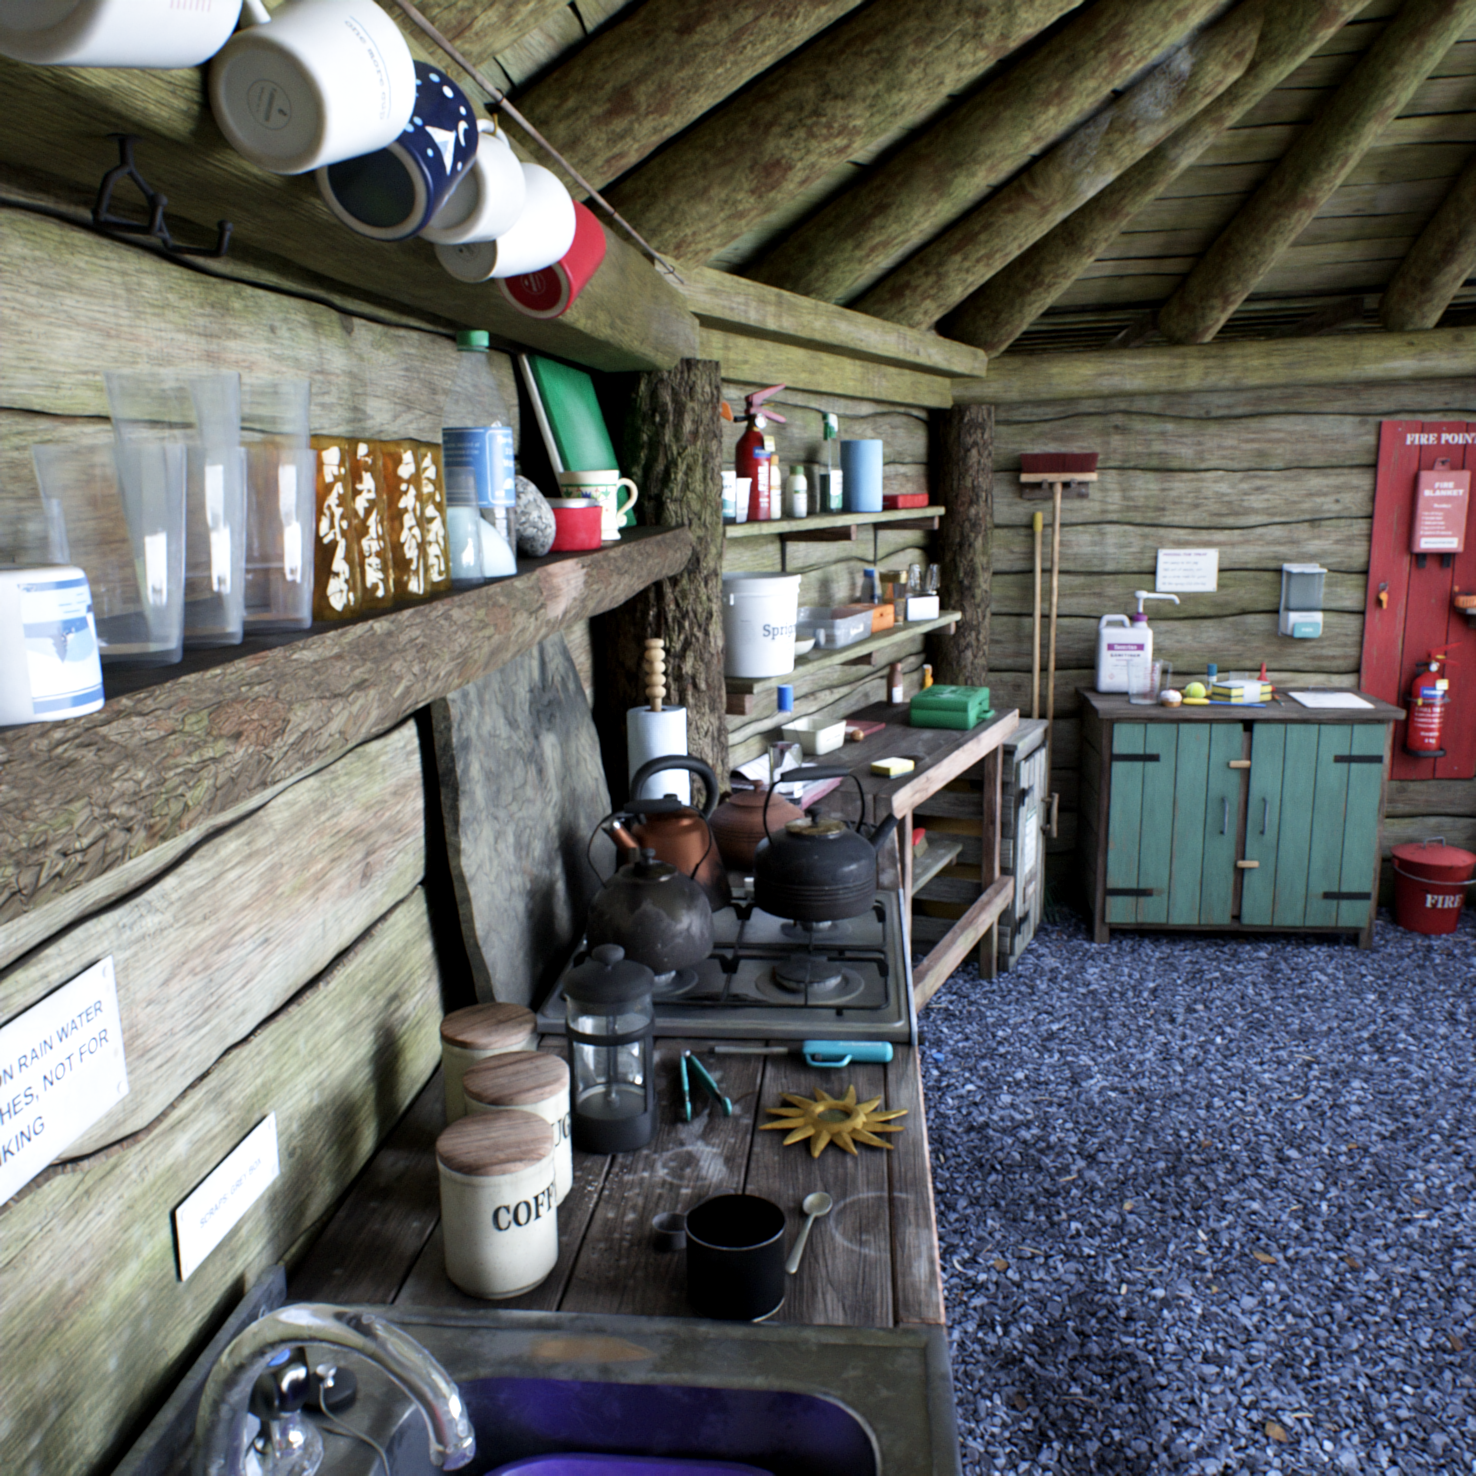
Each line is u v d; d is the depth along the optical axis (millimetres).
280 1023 1248
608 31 1810
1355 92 3417
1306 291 4552
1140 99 3340
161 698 619
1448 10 3109
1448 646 4675
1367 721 4396
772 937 2079
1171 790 4481
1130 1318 2602
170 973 1037
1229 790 4463
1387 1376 2418
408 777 1586
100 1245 948
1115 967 4420
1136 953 4537
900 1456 972
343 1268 1255
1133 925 4607
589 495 1937
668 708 2541
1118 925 4612
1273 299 4562
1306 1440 2260
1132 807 4504
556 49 1811
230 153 746
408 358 1578
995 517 4821
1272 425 4673
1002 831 4297
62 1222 907
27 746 516
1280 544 4749
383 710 918
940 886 4409
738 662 2860
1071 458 4695
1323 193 3732
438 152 820
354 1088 1415
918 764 3395
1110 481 4761
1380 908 4983
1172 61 3293
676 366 2491
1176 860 4527
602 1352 1091
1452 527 4624
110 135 688
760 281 3211
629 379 2505
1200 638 4841
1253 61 3213
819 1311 1182
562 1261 1261
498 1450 1076
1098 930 4622
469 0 1184
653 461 2521
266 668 731
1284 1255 2786
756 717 3507
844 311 3310
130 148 695
